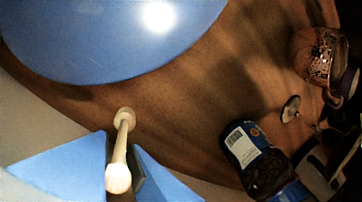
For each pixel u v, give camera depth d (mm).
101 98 186
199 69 186
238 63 189
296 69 167
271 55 189
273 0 148
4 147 87
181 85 193
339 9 588
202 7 77
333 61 134
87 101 185
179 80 190
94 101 187
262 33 172
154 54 87
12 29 60
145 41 83
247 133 196
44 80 161
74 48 77
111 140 220
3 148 86
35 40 69
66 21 68
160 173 51
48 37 70
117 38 79
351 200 617
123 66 88
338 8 593
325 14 156
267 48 183
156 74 182
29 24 62
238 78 200
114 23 75
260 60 191
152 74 182
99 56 83
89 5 67
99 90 181
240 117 234
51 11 63
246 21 162
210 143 251
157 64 91
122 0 69
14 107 127
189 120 221
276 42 180
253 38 174
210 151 261
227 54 181
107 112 197
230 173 314
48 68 80
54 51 75
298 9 154
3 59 131
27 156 106
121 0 69
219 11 79
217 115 224
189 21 81
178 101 204
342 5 518
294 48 157
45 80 161
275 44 181
